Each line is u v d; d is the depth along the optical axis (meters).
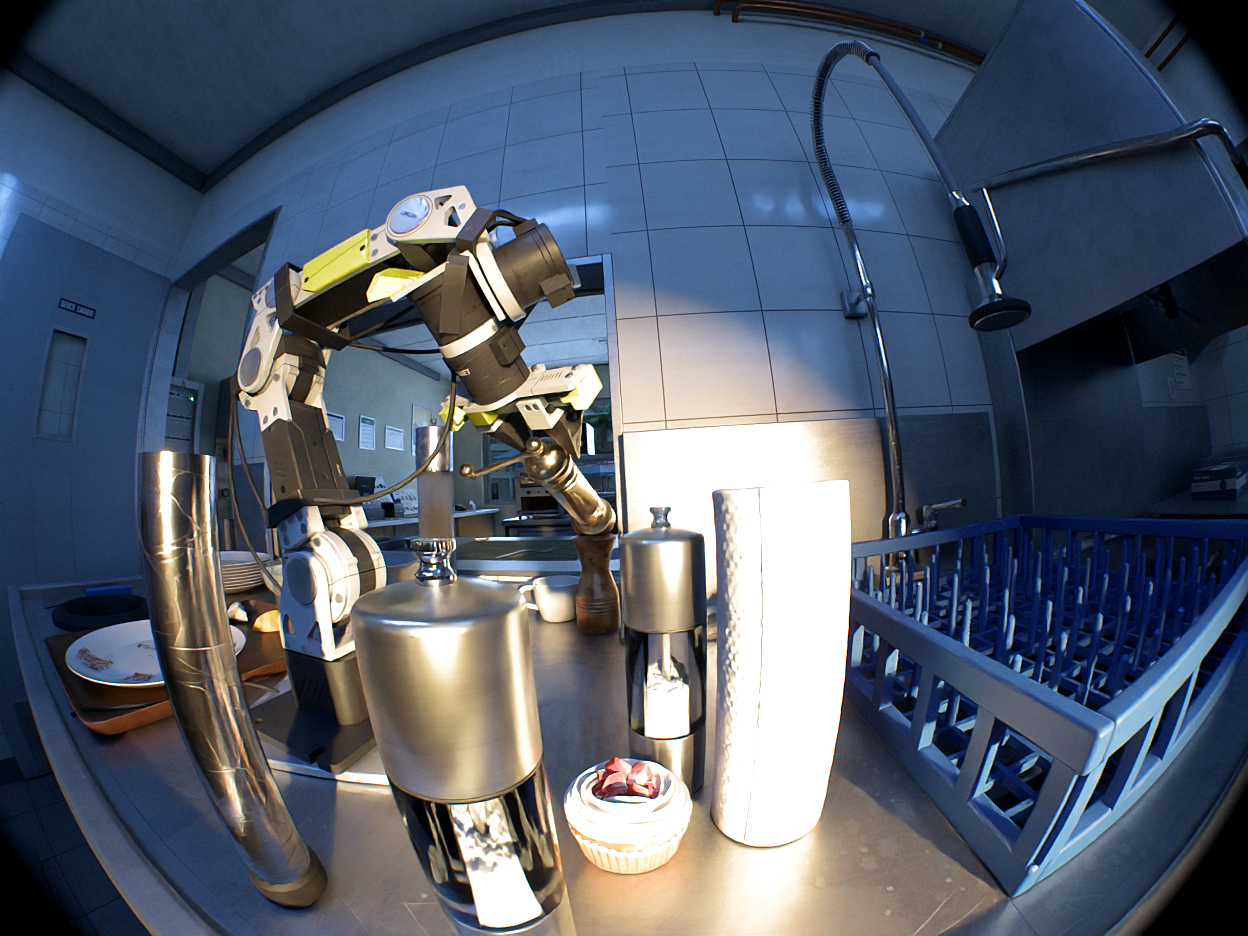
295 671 0.240
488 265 0.259
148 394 1.010
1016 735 0.131
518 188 0.797
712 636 0.477
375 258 0.275
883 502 0.602
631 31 0.826
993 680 0.113
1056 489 0.481
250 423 0.861
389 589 0.095
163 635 0.078
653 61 0.798
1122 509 0.428
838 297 0.680
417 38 0.870
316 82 0.904
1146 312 0.355
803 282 0.692
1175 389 0.444
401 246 0.268
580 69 0.826
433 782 0.073
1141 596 0.141
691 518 0.648
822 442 0.628
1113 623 0.168
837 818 0.144
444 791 0.073
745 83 0.752
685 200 0.739
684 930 0.090
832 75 0.723
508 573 0.718
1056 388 0.494
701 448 0.656
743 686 0.159
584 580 0.553
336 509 0.292
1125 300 0.227
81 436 0.666
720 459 0.650
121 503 0.857
